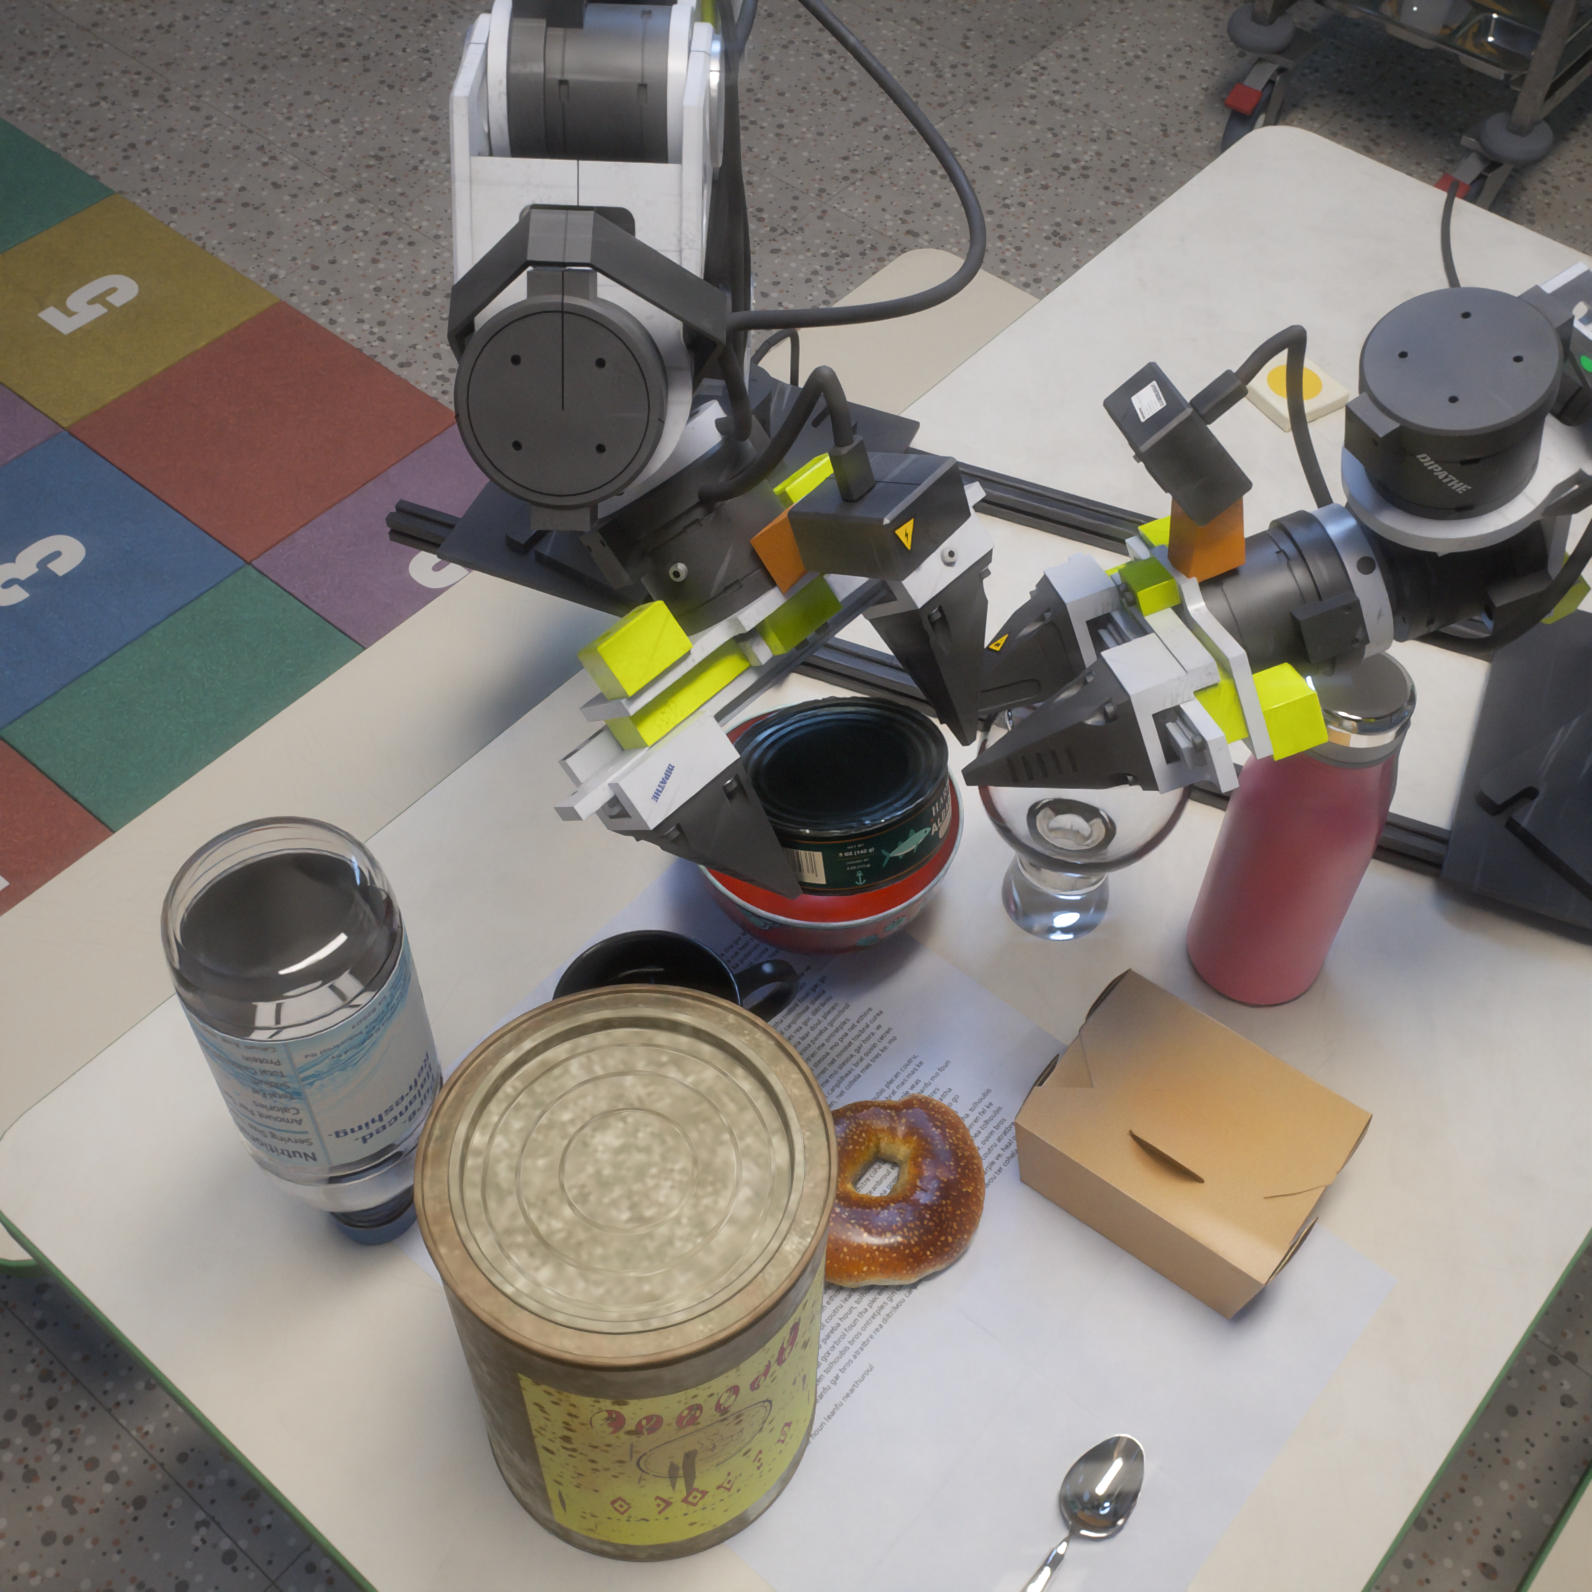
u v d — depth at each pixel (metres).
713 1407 0.686
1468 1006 0.991
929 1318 0.879
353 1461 0.834
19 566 2.048
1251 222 1.401
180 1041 0.959
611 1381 0.646
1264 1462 0.843
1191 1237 0.838
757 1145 0.691
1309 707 0.648
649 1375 0.644
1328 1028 0.981
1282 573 0.679
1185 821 1.060
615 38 0.604
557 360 0.553
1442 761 1.092
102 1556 1.439
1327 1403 0.861
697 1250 0.665
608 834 1.045
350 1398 0.850
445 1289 0.681
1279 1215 0.847
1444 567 0.675
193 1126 0.930
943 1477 0.835
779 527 0.628
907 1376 0.862
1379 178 1.437
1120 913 1.021
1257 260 1.373
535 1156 0.685
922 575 0.692
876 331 1.735
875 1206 0.881
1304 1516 0.830
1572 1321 1.582
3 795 1.860
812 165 2.549
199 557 2.064
